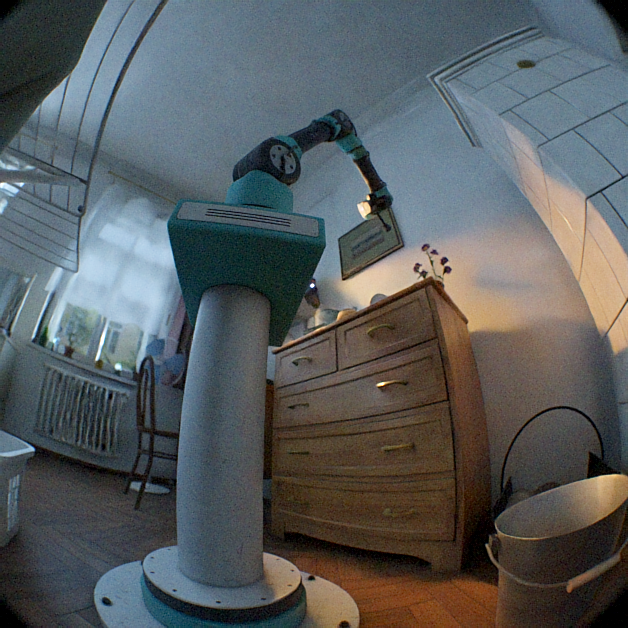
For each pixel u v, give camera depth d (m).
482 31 1.003
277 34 1.384
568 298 0.713
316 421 0.959
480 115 0.730
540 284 0.835
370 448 0.752
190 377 0.464
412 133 1.792
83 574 0.192
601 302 0.432
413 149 1.725
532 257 0.890
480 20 0.895
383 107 2.032
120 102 1.679
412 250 1.467
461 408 0.629
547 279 0.811
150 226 2.792
